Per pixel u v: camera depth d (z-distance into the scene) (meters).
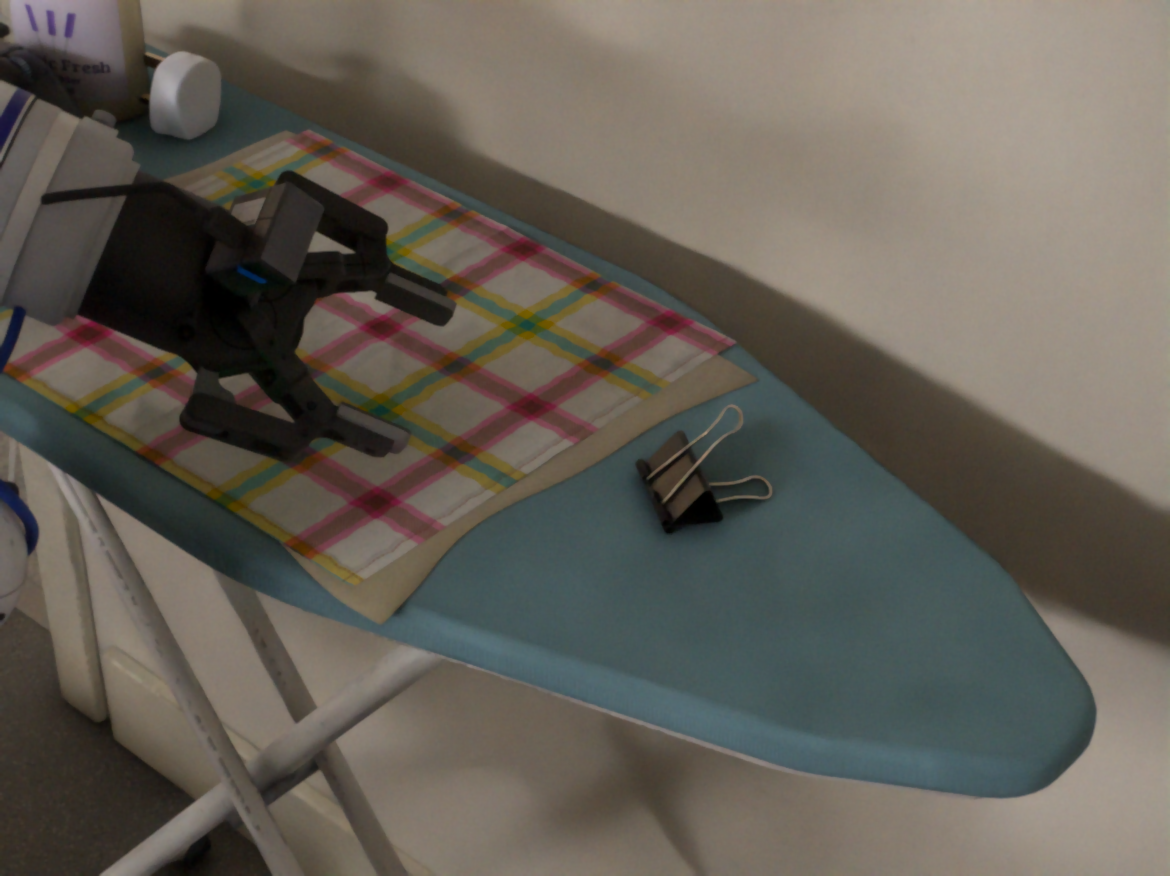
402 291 1.062
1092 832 1.346
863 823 1.494
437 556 1.062
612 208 1.394
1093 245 1.151
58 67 1.402
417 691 1.820
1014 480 1.262
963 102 1.168
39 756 2.216
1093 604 1.263
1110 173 1.124
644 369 1.196
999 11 1.127
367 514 1.087
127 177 1.004
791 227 1.295
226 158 1.386
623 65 1.331
